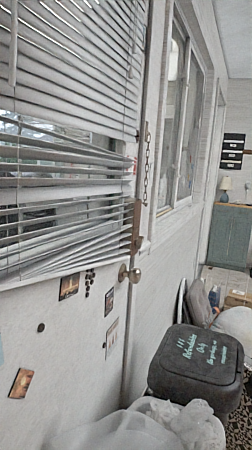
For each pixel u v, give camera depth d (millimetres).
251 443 1173
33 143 453
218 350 1082
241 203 3678
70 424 766
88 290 750
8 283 419
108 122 660
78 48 511
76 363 754
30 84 414
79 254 603
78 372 772
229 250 3708
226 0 1858
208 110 2382
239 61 2944
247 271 3768
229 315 1910
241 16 2034
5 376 498
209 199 3730
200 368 977
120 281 962
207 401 897
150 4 866
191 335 1171
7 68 371
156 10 890
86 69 544
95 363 873
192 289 2276
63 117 502
